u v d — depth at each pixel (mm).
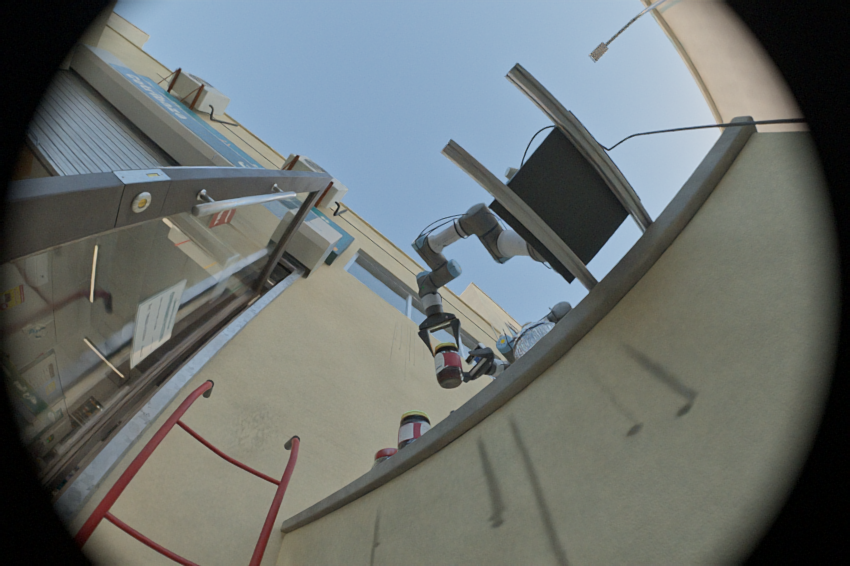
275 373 1159
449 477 378
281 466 847
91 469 363
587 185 332
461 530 289
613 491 191
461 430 425
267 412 981
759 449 108
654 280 296
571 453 257
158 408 623
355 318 2039
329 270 2317
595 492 205
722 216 237
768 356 135
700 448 150
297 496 795
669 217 299
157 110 1401
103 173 254
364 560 362
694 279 242
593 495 204
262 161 3176
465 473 360
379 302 2546
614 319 322
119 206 294
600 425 251
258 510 664
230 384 945
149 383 742
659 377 225
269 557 565
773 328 139
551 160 321
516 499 268
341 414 1257
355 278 2570
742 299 179
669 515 137
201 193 488
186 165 1579
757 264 175
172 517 468
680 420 181
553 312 804
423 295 896
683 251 274
